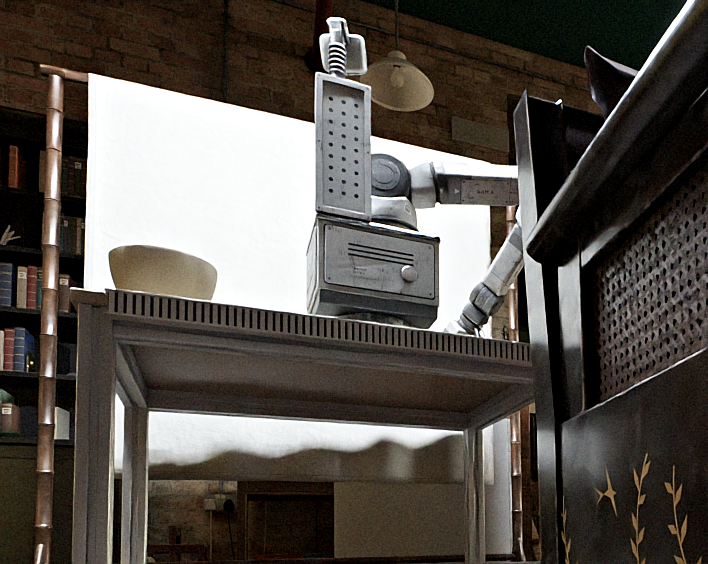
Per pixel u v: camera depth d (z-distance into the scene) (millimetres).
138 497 1696
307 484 3299
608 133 595
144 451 1709
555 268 831
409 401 1942
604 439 670
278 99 3788
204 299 1350
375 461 2077
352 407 1954
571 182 673
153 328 1221
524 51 4455
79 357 1157
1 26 3277
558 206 709
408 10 4111
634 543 614
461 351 1440
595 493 688
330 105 1443
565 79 4567
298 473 1986
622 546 635
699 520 521
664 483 567
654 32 4341
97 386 1176
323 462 2016
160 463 1842
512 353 1495
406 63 2855
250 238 1978
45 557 1726
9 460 2873
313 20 3900
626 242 672
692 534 529
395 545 2471
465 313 1885
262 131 2012
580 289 739
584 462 713
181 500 3458
